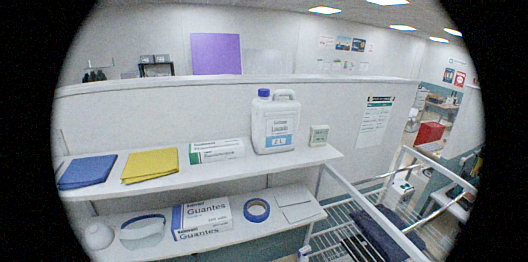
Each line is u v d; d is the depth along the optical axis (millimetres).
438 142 2755
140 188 461
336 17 5202
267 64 5213
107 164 519
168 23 4105
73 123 540
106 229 594
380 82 895
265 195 882
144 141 652
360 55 6185
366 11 3962
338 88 833
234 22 4574
